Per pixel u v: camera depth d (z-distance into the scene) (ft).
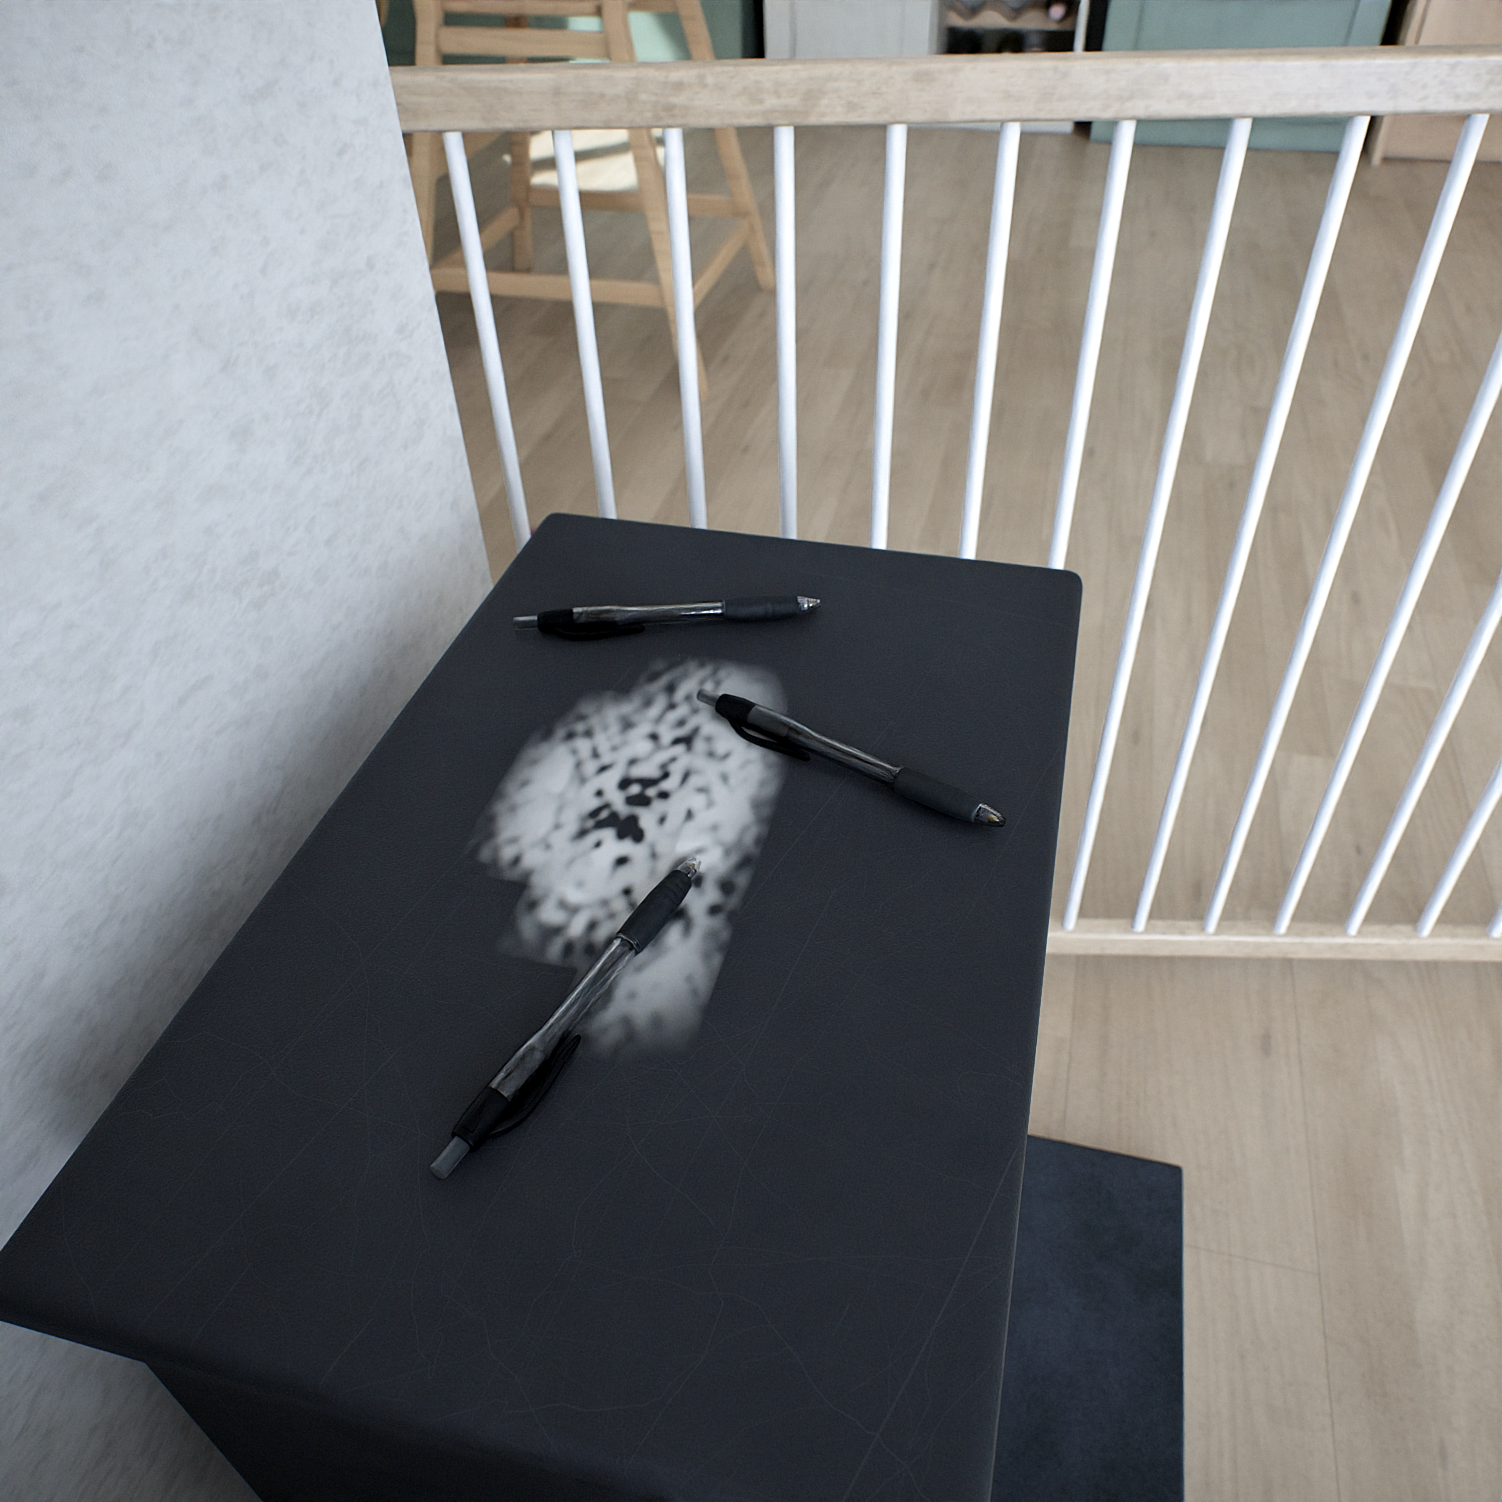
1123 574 5.341
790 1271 1.118
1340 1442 2.713
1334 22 9.235
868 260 8.313
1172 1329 2.844
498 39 6.063
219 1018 1.350
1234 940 3.543
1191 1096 3.381
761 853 1.518
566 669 1.814
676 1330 1.080
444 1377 1.056
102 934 1.599
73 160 1.374
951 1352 1.060
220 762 1.786
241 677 1.804
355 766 2.154
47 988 1.519
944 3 10.423
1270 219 8.705
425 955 1.410
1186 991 3.649
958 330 7.382
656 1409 1.031
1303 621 2.842
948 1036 1.306
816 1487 0.983
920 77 2.103
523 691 1.777
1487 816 3.205
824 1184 1.181
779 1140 1.218
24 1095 1.507
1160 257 8.203
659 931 1.427
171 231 1.536
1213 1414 2.764
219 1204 1.183
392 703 2.249
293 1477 1.509
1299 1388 2.801
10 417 1.342
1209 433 6.301
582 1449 1.012
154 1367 1.383
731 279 8.118
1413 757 4.399
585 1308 1.097
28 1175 1.534
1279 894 3.927
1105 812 4.231
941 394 6.730
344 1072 1.293
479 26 11.008
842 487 5.985
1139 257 8.214
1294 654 2.900
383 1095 1.270
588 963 1.394
